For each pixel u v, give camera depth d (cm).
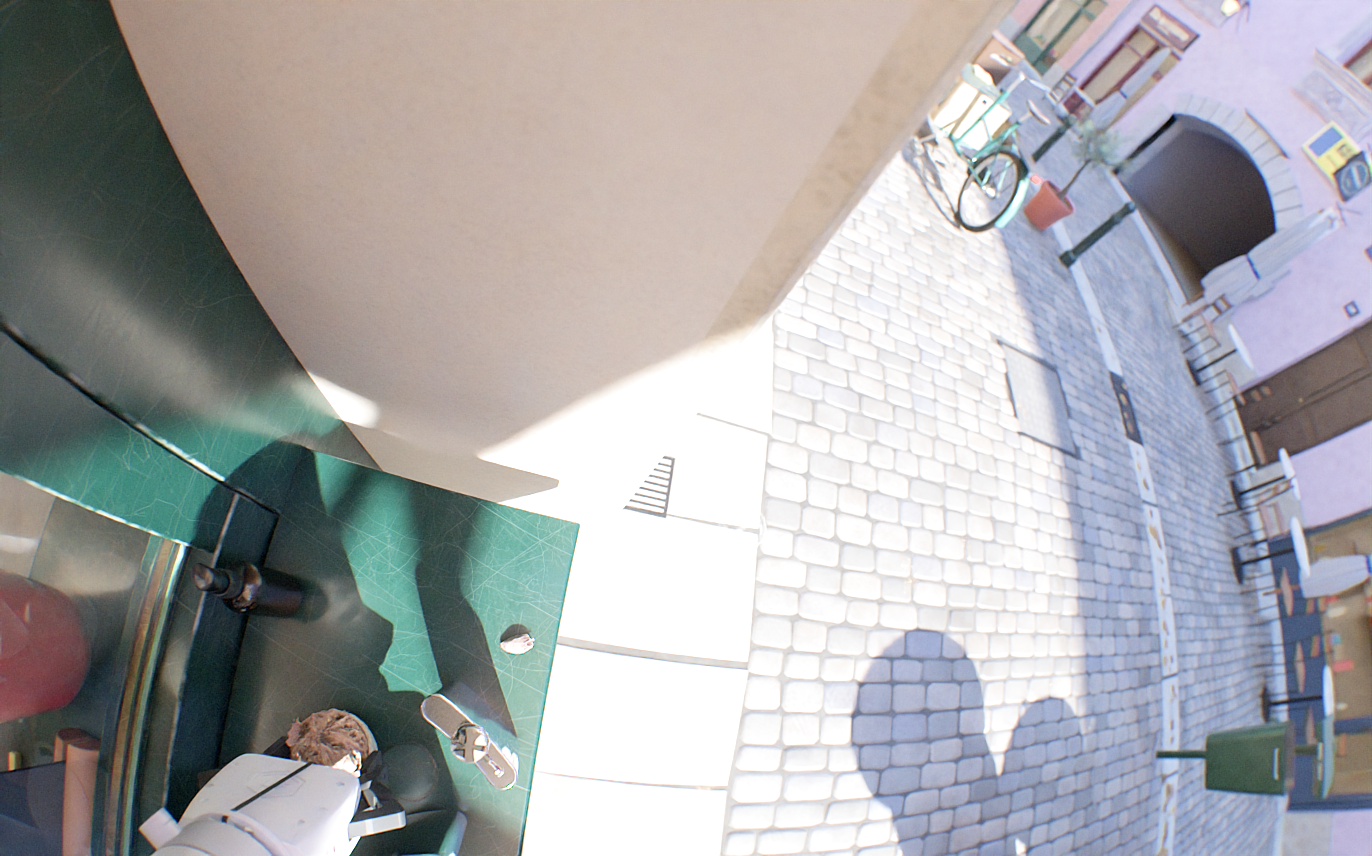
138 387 18.8
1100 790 166.5
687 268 23.8
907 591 177.4
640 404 37.3
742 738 138.0
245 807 16.6
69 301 12.5
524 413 41.6
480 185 20.0
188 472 25.5
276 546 37.9
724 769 132.0
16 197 7.9
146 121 13.6
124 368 17.3
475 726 29.7
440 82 15.2
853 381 211.1
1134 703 195.9
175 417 22.7
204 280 22.7
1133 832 161.9
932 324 249.7
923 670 166.1
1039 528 218.0
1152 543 255.7
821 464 188.1
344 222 22.3
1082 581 214.8
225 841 12.7
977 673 172.6
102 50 9.0
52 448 13.1
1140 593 231.9
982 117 295.8
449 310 29.1
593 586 144.1
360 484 43.3
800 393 198.9
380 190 20.3
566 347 31.5
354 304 29.3
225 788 17.5
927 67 12.9
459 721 29.8
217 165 17.9
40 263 10.2
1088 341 322.3
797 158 17.3
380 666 37.5
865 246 257.9
